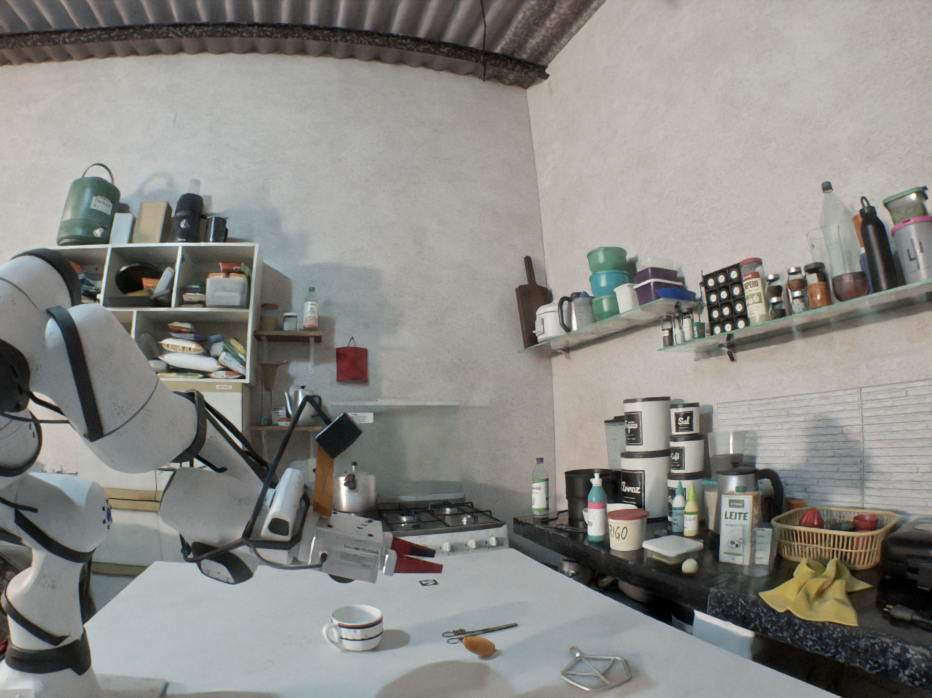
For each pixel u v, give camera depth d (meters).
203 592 1.020
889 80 0.771
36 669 0.357
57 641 0.387
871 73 0.816
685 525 1.295
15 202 1.805
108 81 2.066
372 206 2.553
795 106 1.094
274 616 0.936
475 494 2.514
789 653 0.763
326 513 0.502
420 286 2.580
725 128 1.409
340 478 1.994
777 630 0.645
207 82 2.300
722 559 0.985
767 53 1.148
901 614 0.473
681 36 1.535
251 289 2.013
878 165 0.861
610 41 2.030
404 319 2.525
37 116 1.878
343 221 2.486
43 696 0.347
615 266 1.921
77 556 0.437
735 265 1.264
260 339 2.203
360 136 2.587
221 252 2.070
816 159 1.059
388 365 2.462
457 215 2.716
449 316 2.610
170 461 0.424
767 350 1.314
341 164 2.525
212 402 1.840
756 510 0.954
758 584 0.792
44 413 1.781
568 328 2.209
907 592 0.545
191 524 0.440
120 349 0.346
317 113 2.517
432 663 0.760
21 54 1.781
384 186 2.593
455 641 0.861
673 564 1.040
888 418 0.873
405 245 2.585
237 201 2.298
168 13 1.886
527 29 2.393
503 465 2.590
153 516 1.668
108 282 1.801
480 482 2.533
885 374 0.894
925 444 0.763
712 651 0.674
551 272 2.790
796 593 0.667
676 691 0.571
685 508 1.309
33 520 0.401
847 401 1.005
